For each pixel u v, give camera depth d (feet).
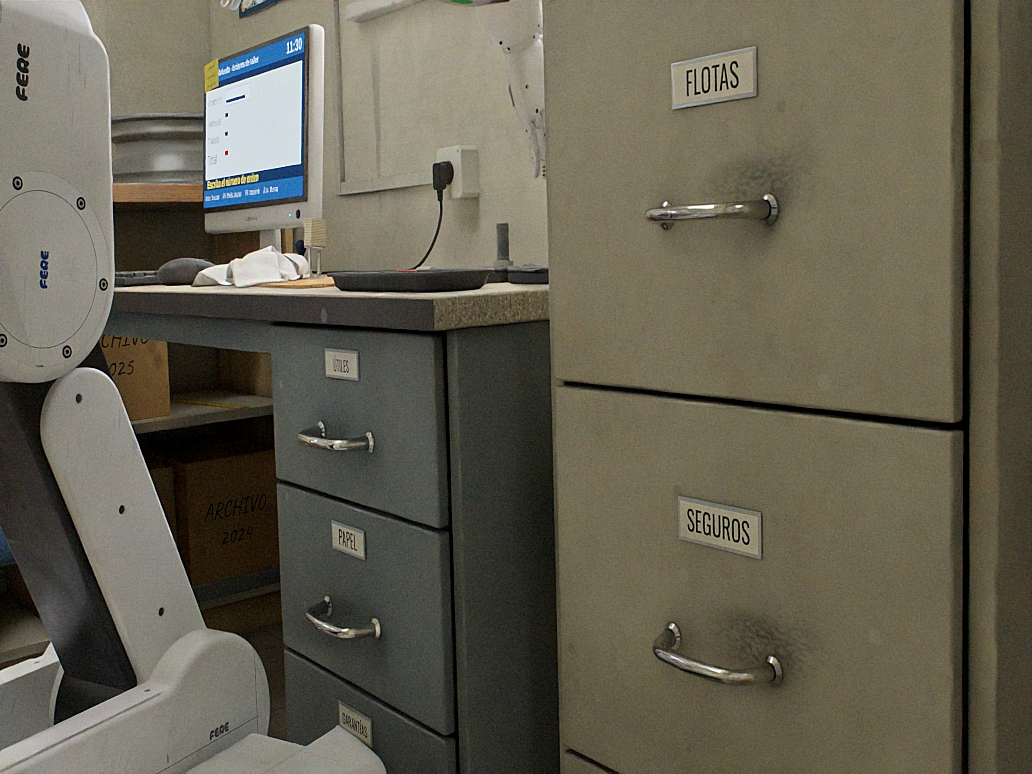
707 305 2.944
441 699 3.627
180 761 3.355
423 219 7.430
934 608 2.473
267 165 7.061
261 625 8.877
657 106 3.041
